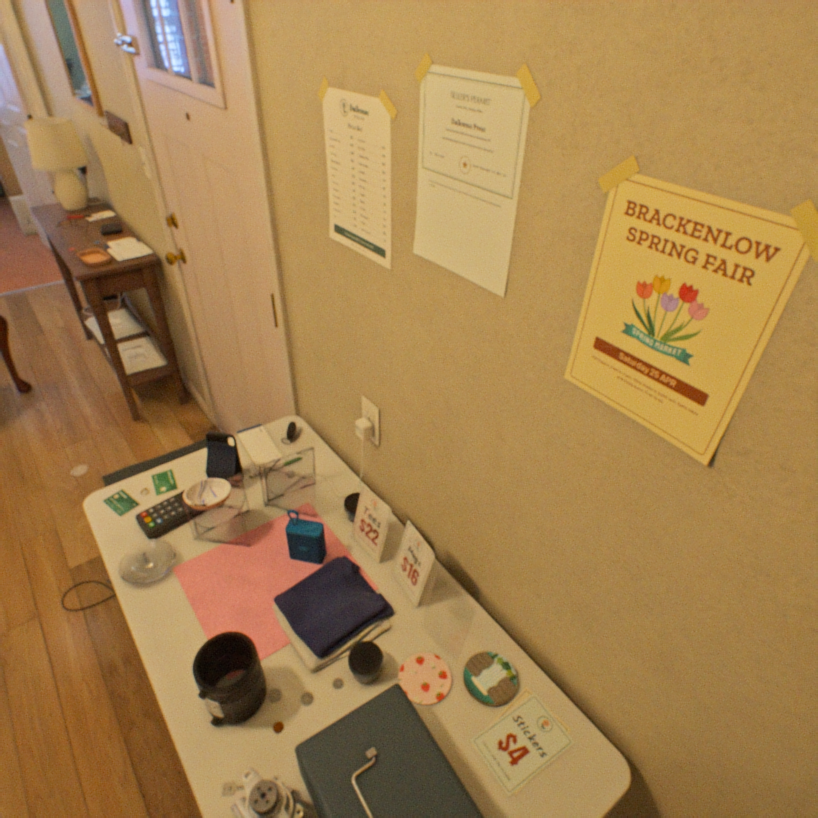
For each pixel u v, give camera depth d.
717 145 0.529
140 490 1.439
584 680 1.013
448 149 0.817
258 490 1.447
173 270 2.422
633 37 0.555
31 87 3.428
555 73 0.637
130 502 1.404
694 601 0.744
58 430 2.768
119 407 2.924
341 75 0.964
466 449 1.059
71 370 3.191
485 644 1.120
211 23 1.285
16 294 3.937
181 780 1.570
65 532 2.262
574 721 1.006
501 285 0.825
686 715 0.832
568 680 1.055
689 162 0.554
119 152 2.461
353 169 1.034
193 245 2.056
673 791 0.919
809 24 0.445
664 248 0.605
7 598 2.018
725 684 0.751
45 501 2.393
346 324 1.278
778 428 0.575
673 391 0.658
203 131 1.577
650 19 0.537
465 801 0.824
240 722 0.991
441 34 0.752
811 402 0.541
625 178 0.613
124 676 1.800
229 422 2.588
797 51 0.456
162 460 2.594
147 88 1.843
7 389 3.034
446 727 0.994
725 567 0.686
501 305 0.843
